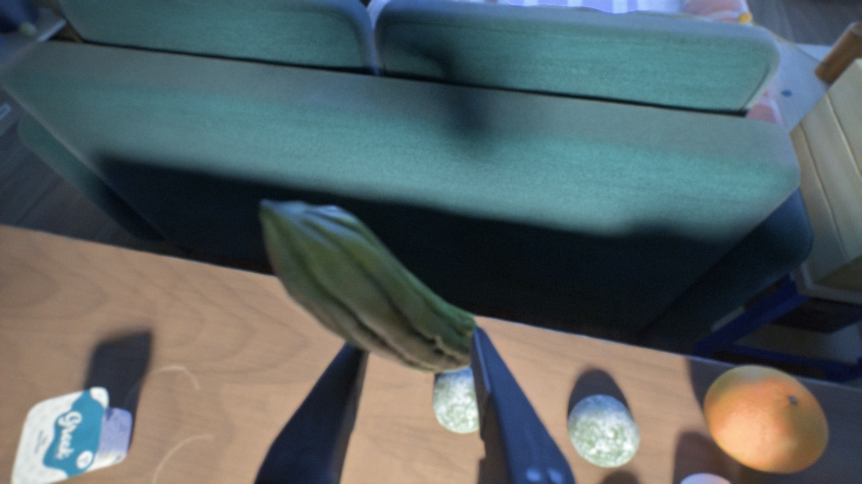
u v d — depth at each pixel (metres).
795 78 1.090
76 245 0.487
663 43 0.629
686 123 0.613
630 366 0.390
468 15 0.667
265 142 0.724
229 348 0.413
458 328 0.192
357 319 0.130
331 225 0.114
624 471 0.344
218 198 0.921
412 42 0.699
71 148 0.893
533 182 0.662
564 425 0.365
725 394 0.325
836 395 0.370
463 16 0.667
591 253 0.789
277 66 0.727
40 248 0.487
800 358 1.055
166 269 0.465
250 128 0.704
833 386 0.374
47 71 0.742
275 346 0.413
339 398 0.141
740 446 0.312
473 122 0.631
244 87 0.696
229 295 0.445
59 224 1.489
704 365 0.388
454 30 0.680
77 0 0.791
